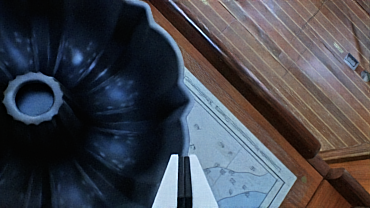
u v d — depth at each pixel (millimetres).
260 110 428
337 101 1587
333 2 1768
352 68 1703
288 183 417
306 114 1505
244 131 416
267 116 427
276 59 1534
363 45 1753
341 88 1618
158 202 79
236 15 1528
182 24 411
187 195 87
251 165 407
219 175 389
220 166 393
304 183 425
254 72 1473
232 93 426
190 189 91
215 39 409
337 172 429
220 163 394
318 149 418
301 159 433
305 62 1587
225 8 1521
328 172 446
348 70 1670
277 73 1514
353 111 1603
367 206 421
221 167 393
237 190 392
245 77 409
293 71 1548
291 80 1530
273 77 1500
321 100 1556
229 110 418
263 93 411
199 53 426
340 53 1682
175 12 406
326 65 1627
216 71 427
